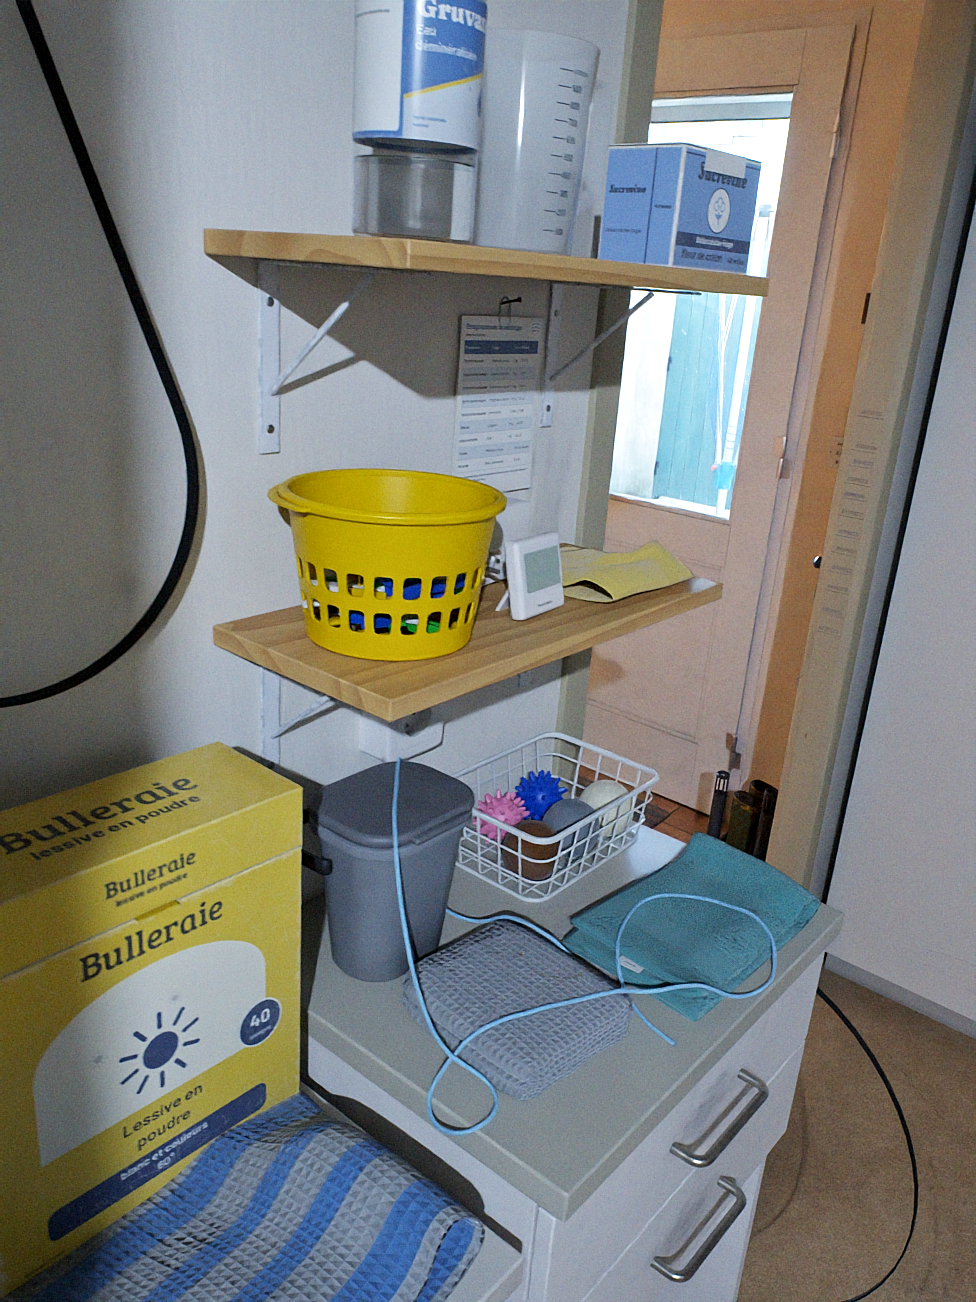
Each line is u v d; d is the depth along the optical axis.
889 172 2.467
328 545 0.784
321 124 0.821
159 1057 0.730
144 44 0.697
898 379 1.943
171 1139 0.762
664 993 0.943
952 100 1.783
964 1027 2.312
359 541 0.772
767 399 2.769
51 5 0.646
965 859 2.165
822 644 2.154
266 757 0.958
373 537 0.768
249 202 0.791
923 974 2.282
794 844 2.301
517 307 1.061
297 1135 0.774
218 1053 0.774
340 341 0.896
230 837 0.722
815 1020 2.324
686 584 1.100
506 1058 0.818
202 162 0.753
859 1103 2.092
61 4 0.651
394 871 0.890
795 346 2.689
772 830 2.333
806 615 2.851
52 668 0.771
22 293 0.681
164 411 0.784
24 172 0.661
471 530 0.797
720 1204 1.090
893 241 1.892
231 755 0.802
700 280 0.912
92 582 0.777
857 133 2.493
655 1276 0.985
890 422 1.969
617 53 1.072
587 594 1.030
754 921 1.045
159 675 0.847
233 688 0.911
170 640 0.846
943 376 1.984
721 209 0.939
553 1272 0.787
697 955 0.986
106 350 0.736
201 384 0.802
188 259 0.765
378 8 0.651
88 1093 0.690
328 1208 0.728
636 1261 0.930
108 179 0.704
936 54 1.781
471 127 0.688
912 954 2.289
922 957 2.275
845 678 2.154
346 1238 0.715
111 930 0.668
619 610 0.995
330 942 0.997
